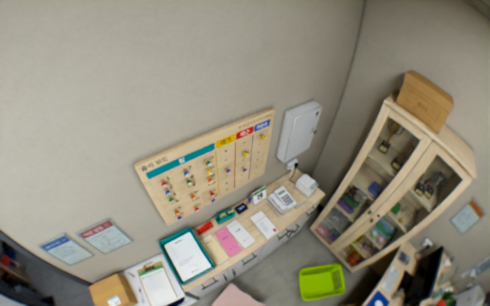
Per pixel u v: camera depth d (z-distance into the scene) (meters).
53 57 0.355
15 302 0.511
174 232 1.296
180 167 0.912
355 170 1.358
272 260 1.991
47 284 1.337
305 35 0.893
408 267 1.094
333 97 1.499
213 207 1.393
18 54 0.260
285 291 1.717
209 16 0.584
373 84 1.266
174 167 0.888
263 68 0.882
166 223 1.118
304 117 1.200
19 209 0.466
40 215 0.561
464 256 0.680
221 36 0.662
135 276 1.200
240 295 1.492
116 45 0.470
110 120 0.603
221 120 0.933
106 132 0.617
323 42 1.007
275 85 1.003
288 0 0.698
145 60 0.560
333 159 1.959
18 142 0.383
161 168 0.843
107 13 0.389
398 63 1.002
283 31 0.802
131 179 0.811
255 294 1.708
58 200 0.604
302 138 1.362
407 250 1.218
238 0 0.594
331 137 1.877
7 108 0.305
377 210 1.263
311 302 1.595
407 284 0.972
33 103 0.376
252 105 0.995
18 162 0.407
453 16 0.432
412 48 0.849
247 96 0.936
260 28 0.729
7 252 1.350
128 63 0.530
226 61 0.747
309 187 1.574
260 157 1.288
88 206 0.729
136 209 0.938
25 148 0.413
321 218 1.921
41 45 0.306
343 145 1.779
